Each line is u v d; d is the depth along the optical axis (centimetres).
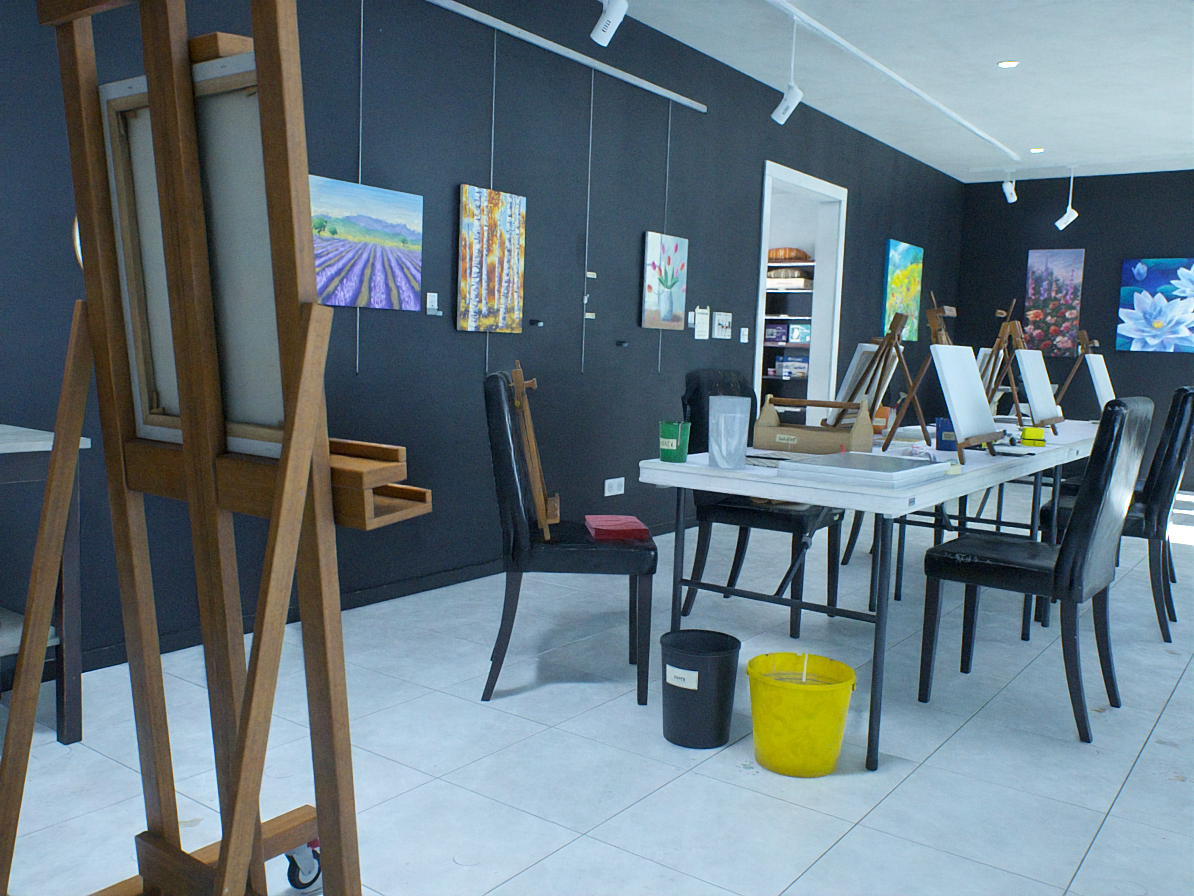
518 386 309.4
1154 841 228.9
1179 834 232.7
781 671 276.2
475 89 429.3
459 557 446.7
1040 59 560.4
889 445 362.0
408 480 418.0
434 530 432.7
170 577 335.5
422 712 291.2
